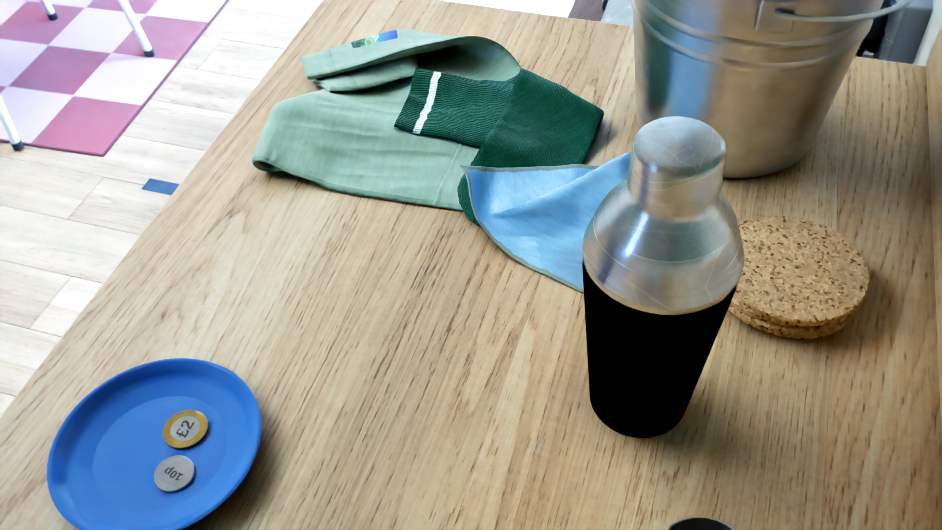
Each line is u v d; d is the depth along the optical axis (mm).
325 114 762
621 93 809
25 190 2142
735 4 595
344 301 654
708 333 487
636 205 450
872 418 572
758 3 587
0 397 1737
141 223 2052
